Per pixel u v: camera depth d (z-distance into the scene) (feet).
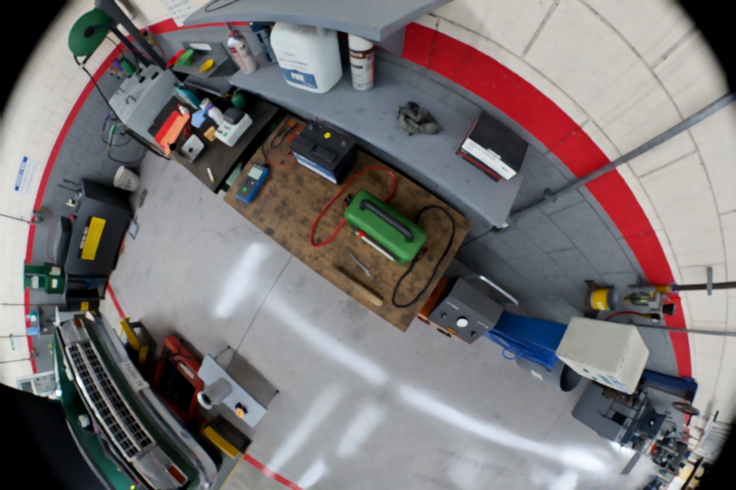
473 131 1.367
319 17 0.639
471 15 0.828
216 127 3.458
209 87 3.152
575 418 5.103
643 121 0.522
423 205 3.402
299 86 1.798
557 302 3.814
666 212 0.724
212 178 3.298
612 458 4.799
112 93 3.054
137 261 6.149
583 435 5.309
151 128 3.550
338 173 3.055
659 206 0.773
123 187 5.738
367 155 3.487
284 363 5.859
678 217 0.612
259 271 6.120
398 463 5.491
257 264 6.140
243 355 5.866
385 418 5.691
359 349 5.913
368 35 0.669
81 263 3.932
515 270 4.109
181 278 6.091
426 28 1.119
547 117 1.197
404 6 0.643
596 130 0.925
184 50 2.336
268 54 1.758
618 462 4.631
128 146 5.413
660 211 0.785
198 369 5.196
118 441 1.480
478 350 5.889
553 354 2.993
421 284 3.286
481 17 0.803
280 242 3.349
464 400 5.729
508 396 5.708
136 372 3.218
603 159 1.050
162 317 5.941
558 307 3.964
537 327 3.619
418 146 1.769
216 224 6.267
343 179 3.392
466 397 5.738
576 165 1.332
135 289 6.031
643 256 1.228
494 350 5.881
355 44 1.274
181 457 2.571
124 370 2.889
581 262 2.275
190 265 6.136
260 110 3.474
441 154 1.762
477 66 1.221
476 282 6.085
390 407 5.731
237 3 0.700
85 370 1.817
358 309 6.022
